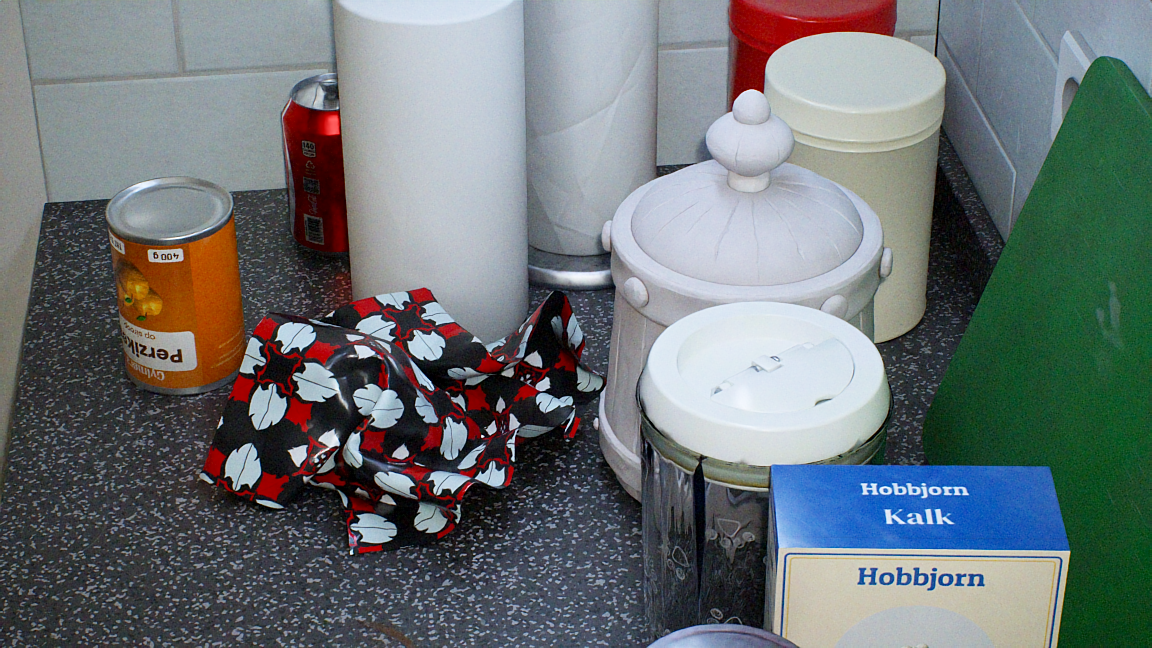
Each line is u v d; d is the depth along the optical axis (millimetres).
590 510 1335
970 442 1317
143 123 1615
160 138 1622
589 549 1305
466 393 1412
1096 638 1141
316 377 1323
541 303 1521
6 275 1665
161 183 1437
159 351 1419
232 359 1442
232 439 1338
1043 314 1263
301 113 1520
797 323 1185
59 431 1404
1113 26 1279
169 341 1414
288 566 1294
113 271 1558
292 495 1334
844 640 1032
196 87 1605
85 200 1638
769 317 1187
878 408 1131
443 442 1358
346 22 1370
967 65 1576
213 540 1314
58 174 1628
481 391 1406
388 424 1318
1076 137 1268
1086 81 1269
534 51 1477
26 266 1663
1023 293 1291
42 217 1621
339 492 1325
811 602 1022
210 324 1416
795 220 1259
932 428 1369
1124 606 1122
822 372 1143
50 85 1593
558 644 1237
